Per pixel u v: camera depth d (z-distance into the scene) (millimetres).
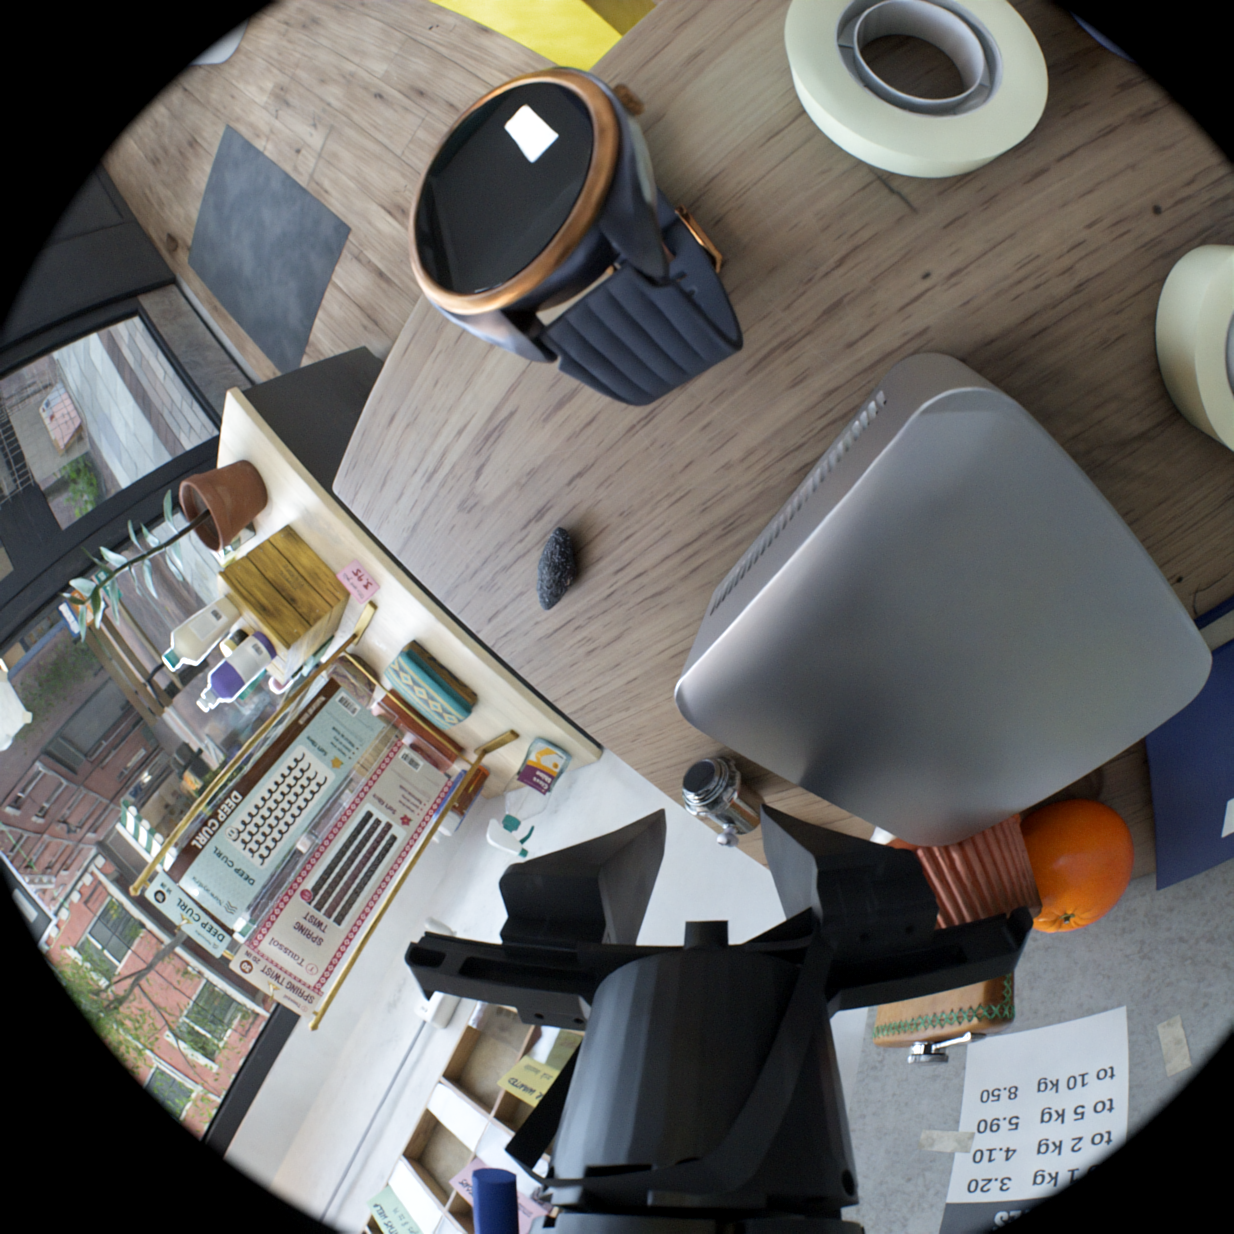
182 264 1079
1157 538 106
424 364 148
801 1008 73
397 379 154
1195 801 130
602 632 195
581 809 889
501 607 204
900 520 87
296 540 877
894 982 92
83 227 740
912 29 53
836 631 105
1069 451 105
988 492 78
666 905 538
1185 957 132
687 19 68
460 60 624
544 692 230
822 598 102
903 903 99
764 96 78
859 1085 222
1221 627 102
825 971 89
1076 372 93
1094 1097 110
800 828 146
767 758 137
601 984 95
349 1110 490
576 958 112
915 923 96
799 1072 61
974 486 78
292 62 596
